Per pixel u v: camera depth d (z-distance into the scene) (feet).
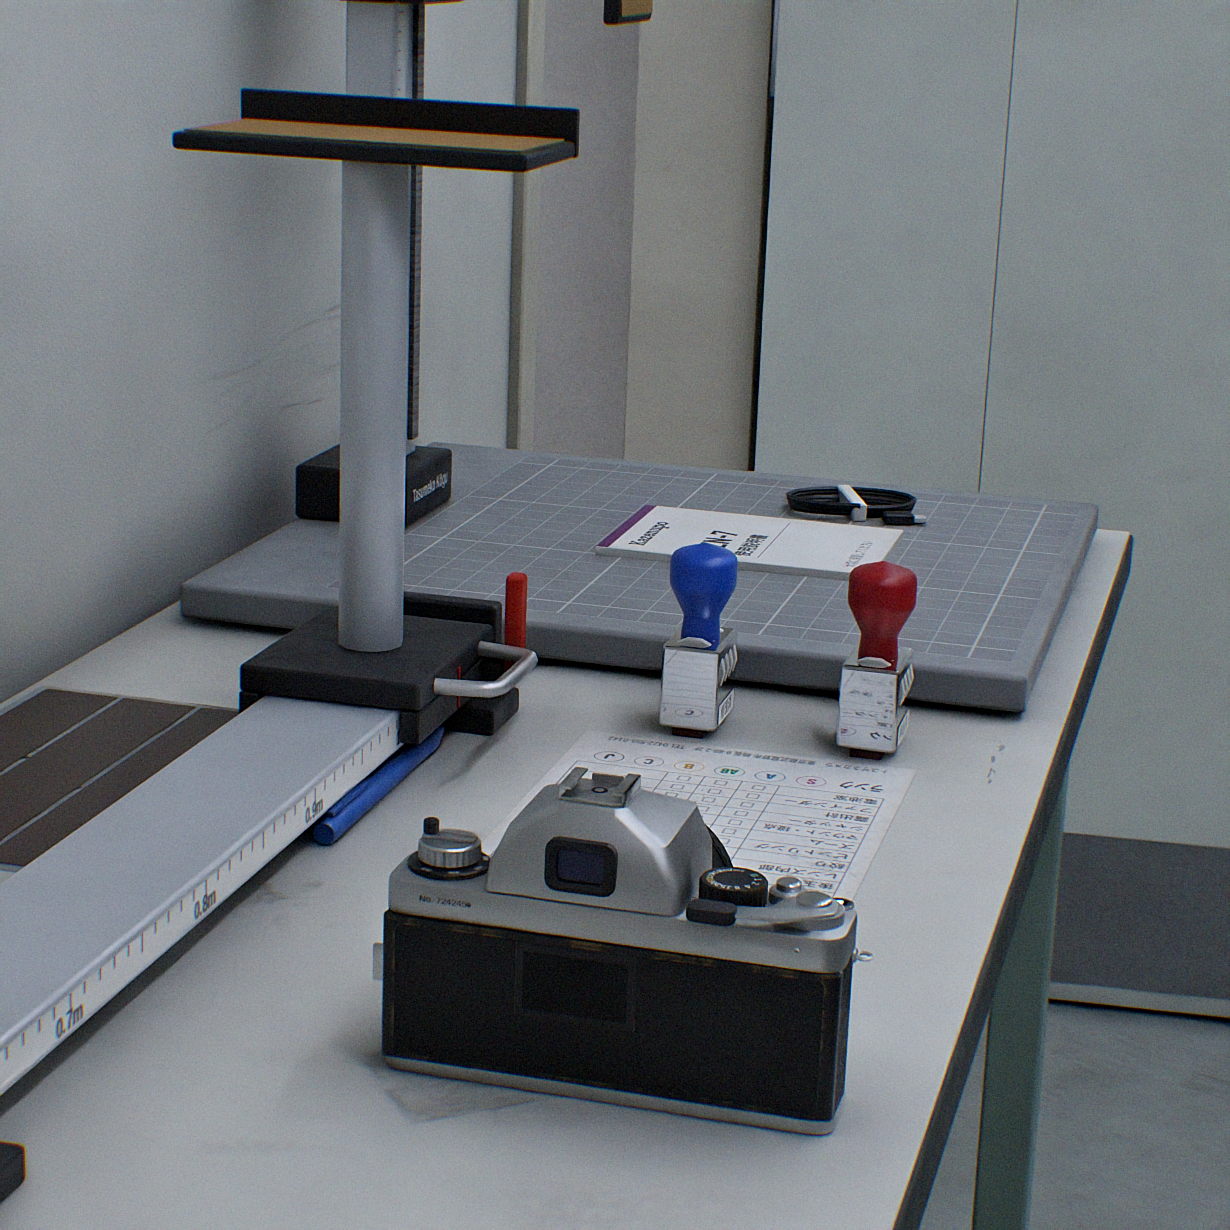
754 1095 2.519
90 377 4.014
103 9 3.929
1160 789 8.813
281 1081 2.589
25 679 3.910
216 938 2.934
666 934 2.503
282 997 2.785
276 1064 2.626
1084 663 4.162
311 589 4.141
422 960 2.574
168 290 4.258
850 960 2.524
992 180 8.381
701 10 8.571
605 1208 2.363
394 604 3.570
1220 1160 8.005
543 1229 2.321
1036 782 3.576
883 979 2.894
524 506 4.762
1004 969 5.209
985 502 4.945
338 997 2.790
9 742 3.572
